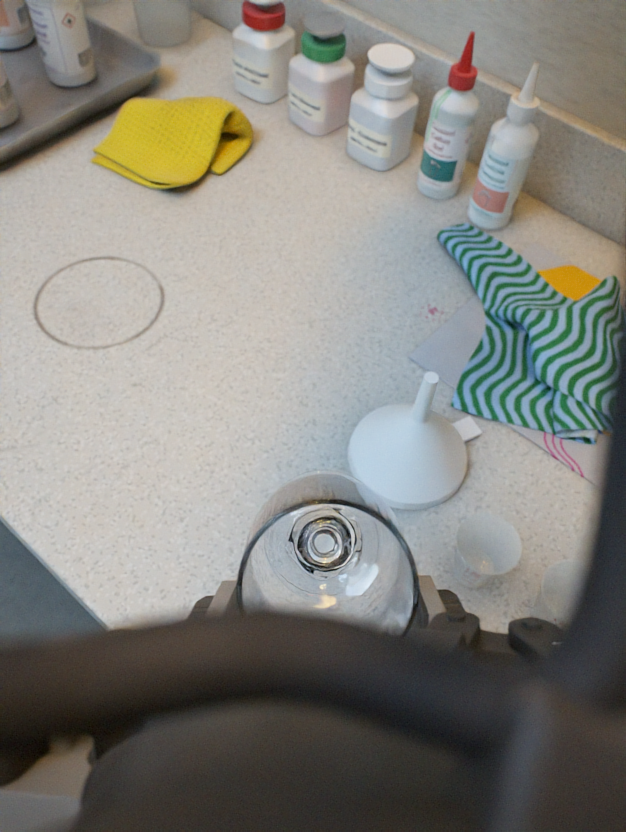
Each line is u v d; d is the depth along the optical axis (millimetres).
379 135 707
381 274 656
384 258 668
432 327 622
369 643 53
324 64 717
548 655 51
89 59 779
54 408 550
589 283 663
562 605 484
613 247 697
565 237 701
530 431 562
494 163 642
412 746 81
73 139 743
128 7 903
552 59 649
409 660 52
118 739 166
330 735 81
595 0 594
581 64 634
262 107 796
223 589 216
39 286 622
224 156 728
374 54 673
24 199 685
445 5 688
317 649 52
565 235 703
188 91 805
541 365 573
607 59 616
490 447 554
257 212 695
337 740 80
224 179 720
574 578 496
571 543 511
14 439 532
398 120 697
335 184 726
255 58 759
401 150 737
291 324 614
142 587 474
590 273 674
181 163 712
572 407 558
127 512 504
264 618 53
